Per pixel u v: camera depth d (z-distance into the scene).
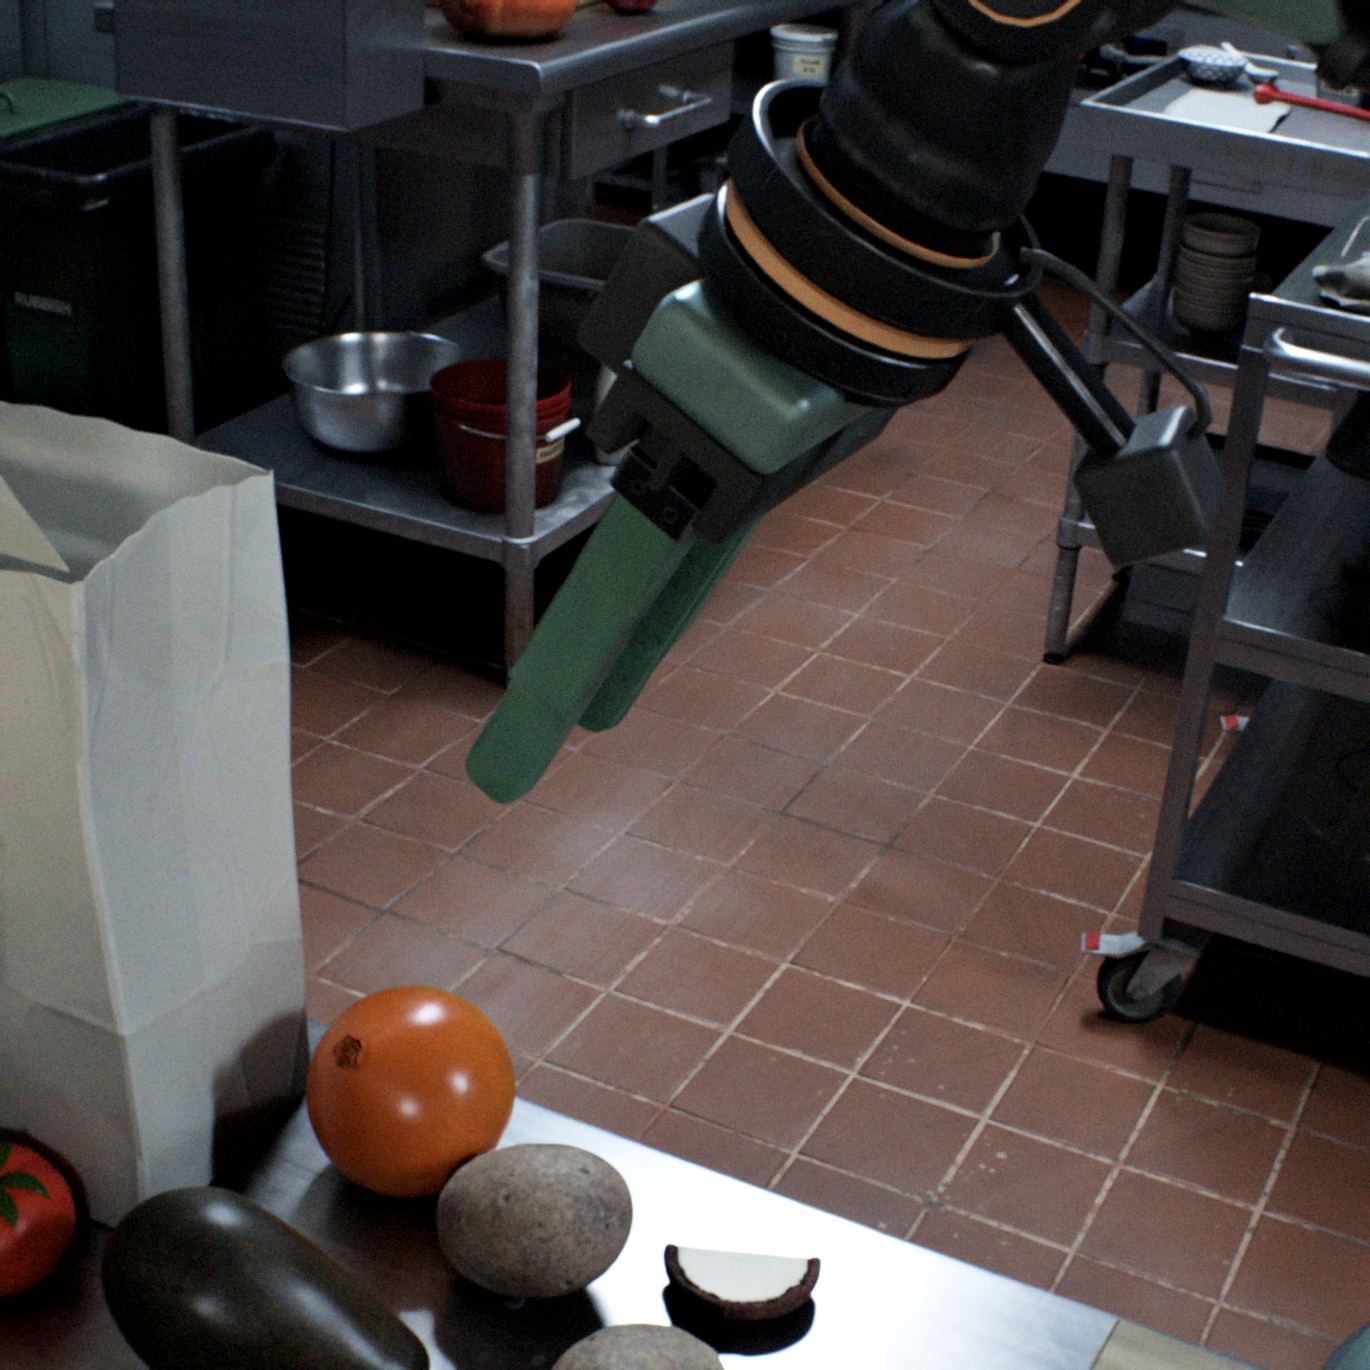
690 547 0.512
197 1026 0.763
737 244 0.423
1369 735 2.692
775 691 3.127
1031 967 2.544
